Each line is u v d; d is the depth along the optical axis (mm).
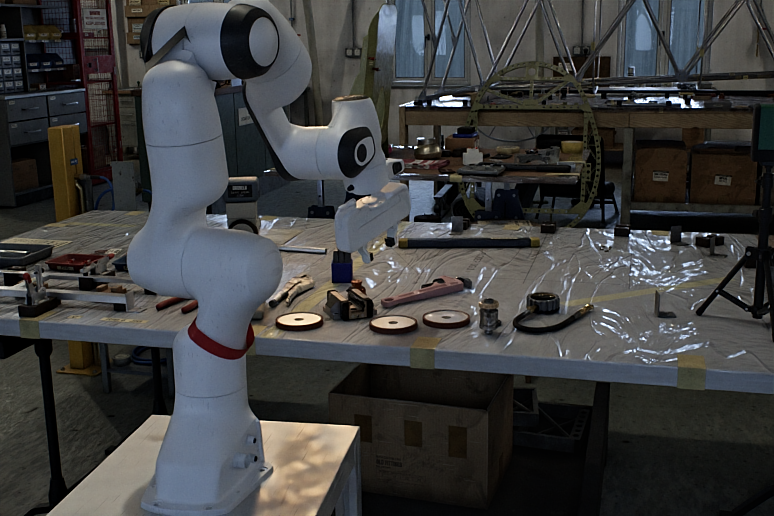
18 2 7847
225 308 1365
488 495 2429
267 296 1375
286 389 3671
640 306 2069
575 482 2569
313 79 10190
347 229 1764
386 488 2509
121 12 10832
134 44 10811
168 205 1336
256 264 1339
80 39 8430
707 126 6085
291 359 4010
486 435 2382
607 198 7054
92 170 8706
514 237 2783
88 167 8688
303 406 3501
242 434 1429
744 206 6152
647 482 2876
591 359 1739
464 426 2396
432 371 2735
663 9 9402
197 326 1382
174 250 1375
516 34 9772
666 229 6527
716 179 6193
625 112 6196
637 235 2788
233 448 1403
